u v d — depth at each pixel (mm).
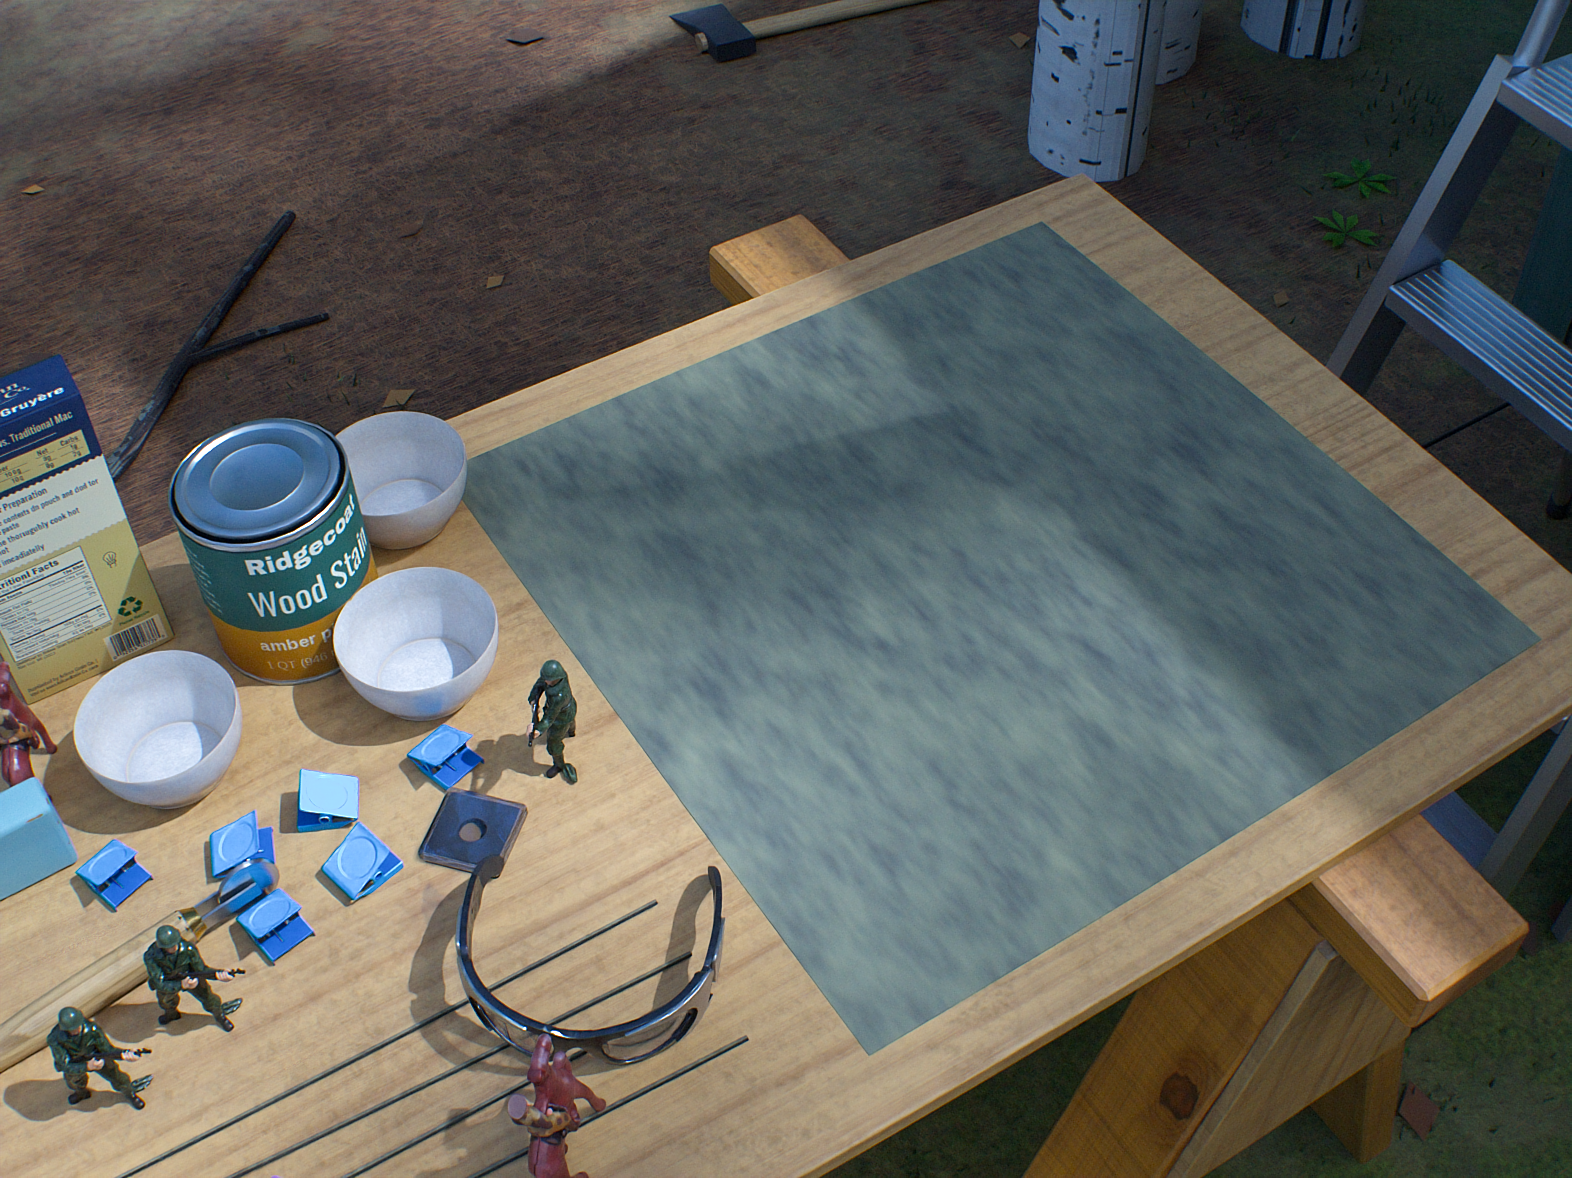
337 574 1041
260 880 964
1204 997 1096
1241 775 1020
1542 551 1134
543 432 1230
